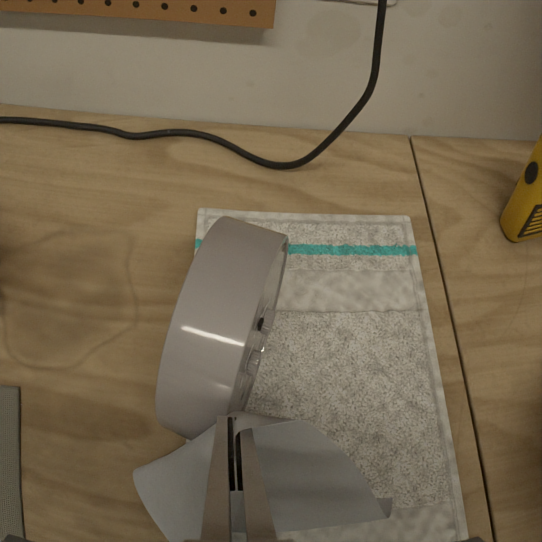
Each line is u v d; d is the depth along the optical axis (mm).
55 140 496
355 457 331
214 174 504
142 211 459
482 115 584
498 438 353
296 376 372
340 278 440
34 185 453
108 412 327
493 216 518
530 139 614
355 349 395
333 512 260
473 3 498
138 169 491
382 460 331
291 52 515
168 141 523
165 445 320
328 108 559
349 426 348
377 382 376
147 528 272
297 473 249
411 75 543
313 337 397
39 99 522
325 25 501
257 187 502
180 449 250
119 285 404
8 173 455
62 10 438
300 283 431
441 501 310
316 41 510
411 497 312
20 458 280
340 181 523
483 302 445
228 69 521
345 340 399
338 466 237
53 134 501
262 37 503
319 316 411
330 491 252
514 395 381
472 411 372
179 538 224
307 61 523
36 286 384
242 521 264
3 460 273
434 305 438
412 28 510
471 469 334
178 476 236
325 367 380
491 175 558
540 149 443
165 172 495
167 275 419
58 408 318
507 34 522
